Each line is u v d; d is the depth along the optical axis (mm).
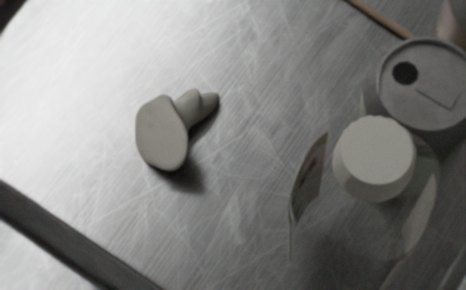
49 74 604
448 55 460
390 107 451
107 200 570
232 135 581
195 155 577
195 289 546
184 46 606
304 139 577
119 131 586
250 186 568
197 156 577
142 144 562
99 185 573
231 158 575
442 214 554
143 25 614
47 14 621
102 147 583
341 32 603
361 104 479
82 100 596
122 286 655
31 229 716
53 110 594
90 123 589
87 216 566
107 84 599
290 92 590
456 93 450
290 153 574
